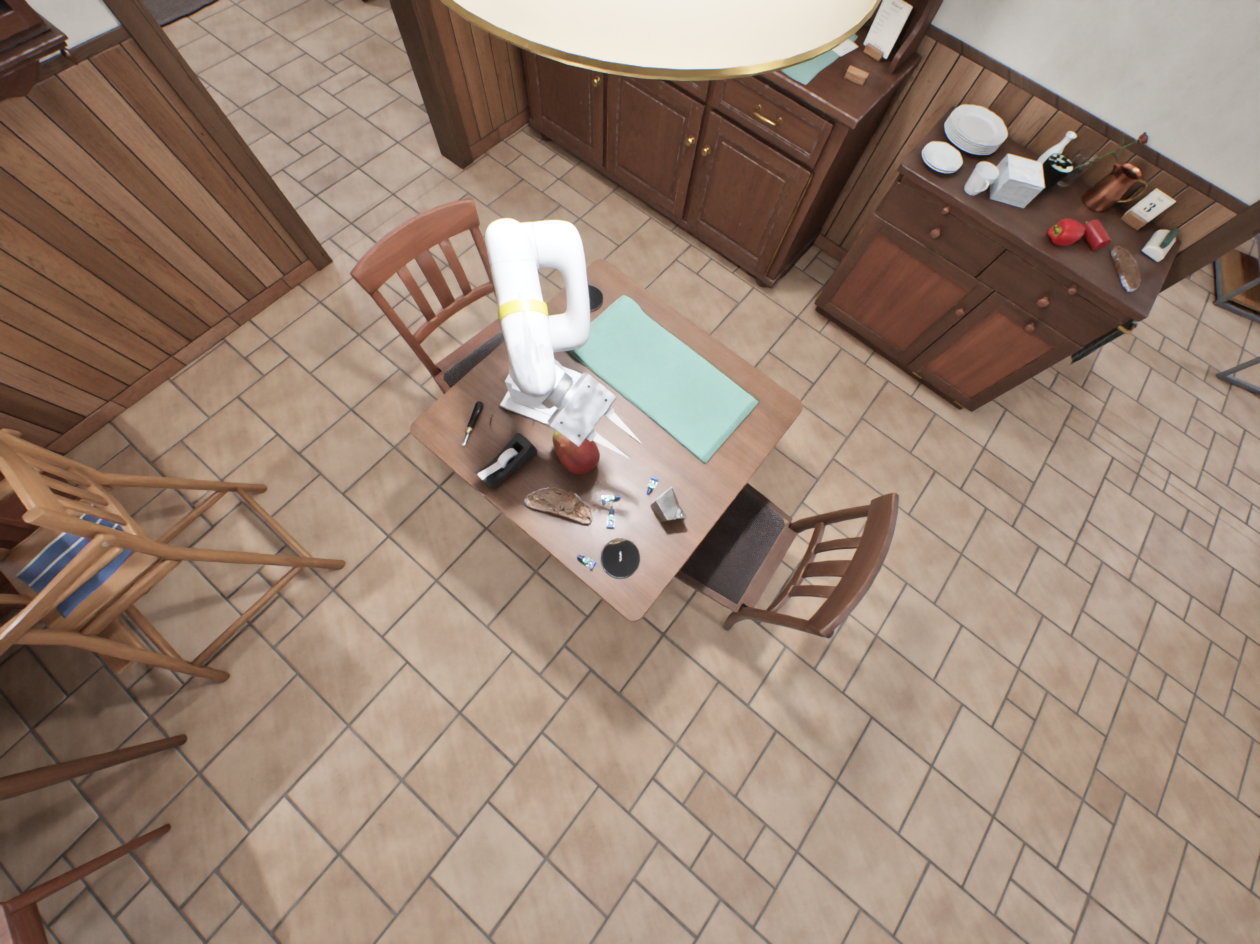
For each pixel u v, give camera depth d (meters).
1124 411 2.284
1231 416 2.328
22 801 1.473
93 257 1.532
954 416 2.197
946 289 1.774
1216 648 1.929
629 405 1.257
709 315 2.277
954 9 1.488
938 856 1.614
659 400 1.260
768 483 2.017
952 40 1.541
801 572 1.278
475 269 2.263
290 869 1.472
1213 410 2.331
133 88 1.360
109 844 1.456
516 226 0.737
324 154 2.431
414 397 2.024
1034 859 1.631
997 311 1.710
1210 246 1.494
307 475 1.881
